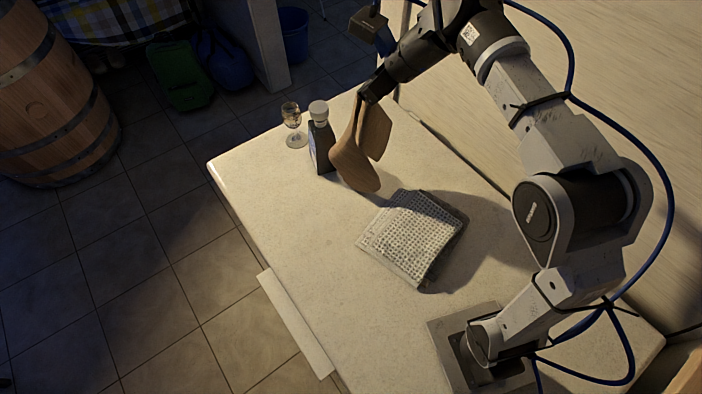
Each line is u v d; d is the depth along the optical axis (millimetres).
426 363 614
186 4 2175
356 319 654
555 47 618
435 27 394
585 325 396
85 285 1559
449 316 647
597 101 607
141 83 2272
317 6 2744
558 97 325
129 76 2310
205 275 1581
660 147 563
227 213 1752
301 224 762
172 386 1346
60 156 1685
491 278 695
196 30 2581
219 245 1660
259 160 856
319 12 2699
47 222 1729
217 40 2131
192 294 1535
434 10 397
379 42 493
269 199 796
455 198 796
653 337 635
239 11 1940
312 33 2555
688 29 463
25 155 1586
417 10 843
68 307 1507
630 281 438
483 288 685
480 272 702
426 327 643
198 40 2120
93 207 1774
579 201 282
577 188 286
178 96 1992
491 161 903
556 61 629
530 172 324
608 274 305
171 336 1443
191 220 1732
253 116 2110
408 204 747
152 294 1536
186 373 1369
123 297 1529
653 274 690
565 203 278
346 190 808
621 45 534
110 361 1393
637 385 696
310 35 2542
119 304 1513
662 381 643
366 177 745
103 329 1458
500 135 831
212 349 1415
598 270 305
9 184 1852
